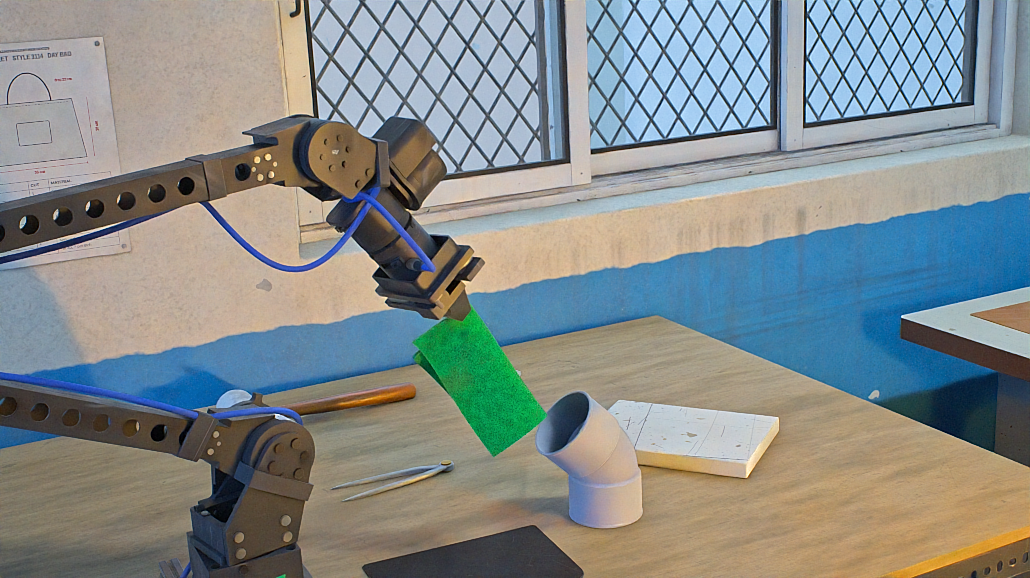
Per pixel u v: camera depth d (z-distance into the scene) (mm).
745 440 1582
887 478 1502
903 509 1421
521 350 2038
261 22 1825
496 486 1533
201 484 1581
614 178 2327
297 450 1183
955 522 1384
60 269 1769
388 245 1246
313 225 2050
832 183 2380
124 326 1827
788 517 1415
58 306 1778
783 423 1685
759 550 1343
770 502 1455
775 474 1528
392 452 1652
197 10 1780
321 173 1158
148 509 1517
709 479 1524
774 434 1635
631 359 1969
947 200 2526
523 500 1491
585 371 1924
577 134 2231
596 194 2270
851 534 1369
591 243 2162
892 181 2448
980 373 2676
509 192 2194
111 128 1757
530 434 1690
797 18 2433
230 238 1871
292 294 1934
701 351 1990
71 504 1542
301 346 1958
